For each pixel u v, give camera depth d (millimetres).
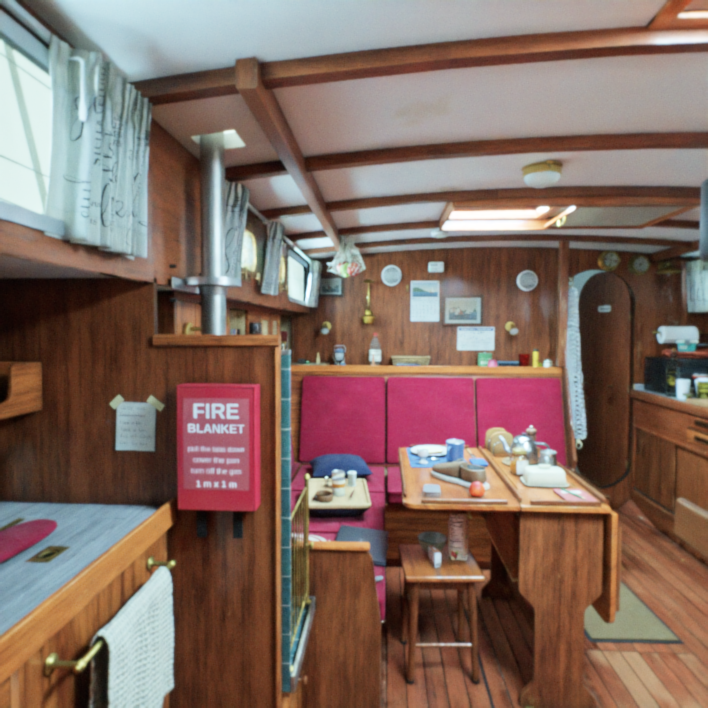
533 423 3448
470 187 2206
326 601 1730
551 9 970
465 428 3475
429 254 3911
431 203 2461
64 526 1178
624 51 1063
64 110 906
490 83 1257
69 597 865
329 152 1661
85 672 956
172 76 1097
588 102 1388
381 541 2189
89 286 1304
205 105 1251
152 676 1079
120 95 1005
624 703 1887
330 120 1411
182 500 1259
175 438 1306
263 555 1305
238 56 1052
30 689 807
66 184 920
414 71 1102
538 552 1839
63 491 1331
